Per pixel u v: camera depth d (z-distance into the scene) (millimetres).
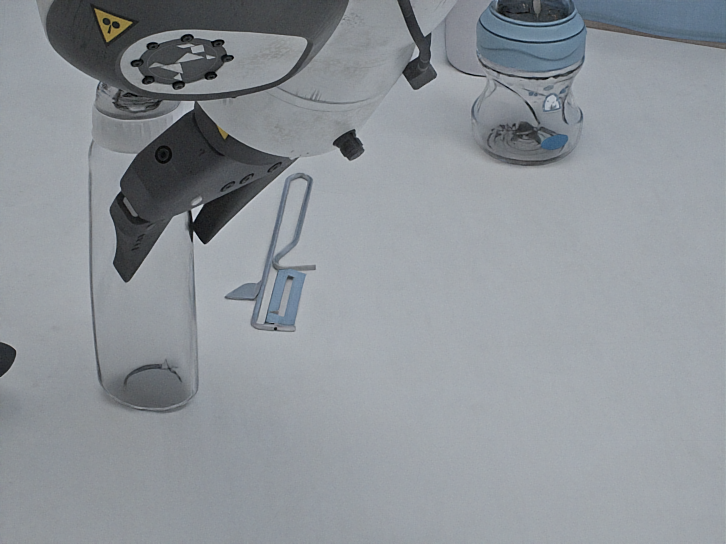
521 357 1061
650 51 1415
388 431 1001
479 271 1140
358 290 1121
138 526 930
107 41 678
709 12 1421
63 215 1194
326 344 1071
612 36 1437
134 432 997
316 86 767
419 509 944
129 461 976
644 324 1091
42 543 917
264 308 1103
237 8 675
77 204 1206
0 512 937
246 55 699
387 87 787
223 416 1011
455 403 1023
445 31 1377
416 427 1004
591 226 1187
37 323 1087
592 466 975
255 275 1134
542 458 981
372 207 1206
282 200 1205
